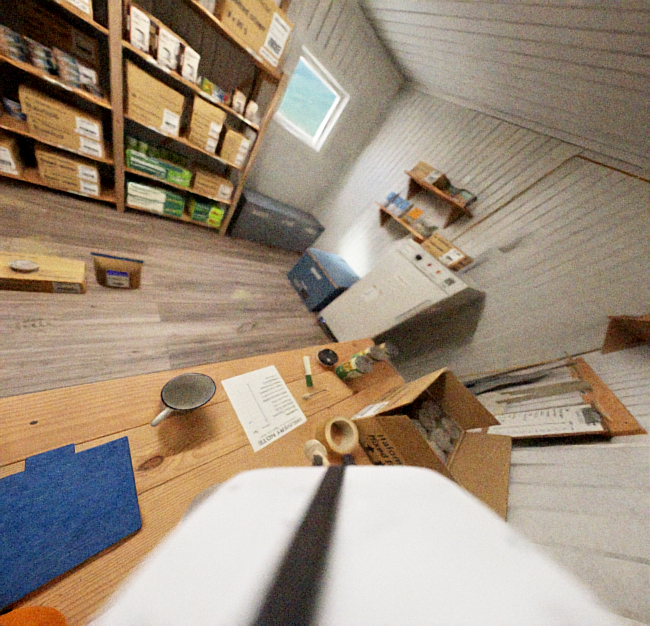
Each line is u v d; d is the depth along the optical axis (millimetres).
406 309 1460
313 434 530
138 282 1366
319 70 1817
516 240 1531
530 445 624
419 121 1974
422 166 1731
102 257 1168
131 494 311
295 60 1676
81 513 279
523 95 1300
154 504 323
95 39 1215
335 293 2069
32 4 1061
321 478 80
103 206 1787
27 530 252
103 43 1324
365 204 2427
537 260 1459
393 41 1650
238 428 453
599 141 1237
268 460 441
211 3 1329
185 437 398
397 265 1492
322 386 651
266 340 1684
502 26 1026
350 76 1880
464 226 1759
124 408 382
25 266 1030
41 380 895
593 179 1275
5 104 1271
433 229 1779
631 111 986
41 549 249
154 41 1182
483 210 1659
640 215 1167
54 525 263
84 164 1508
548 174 1405
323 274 2092
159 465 355
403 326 1706
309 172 2548
